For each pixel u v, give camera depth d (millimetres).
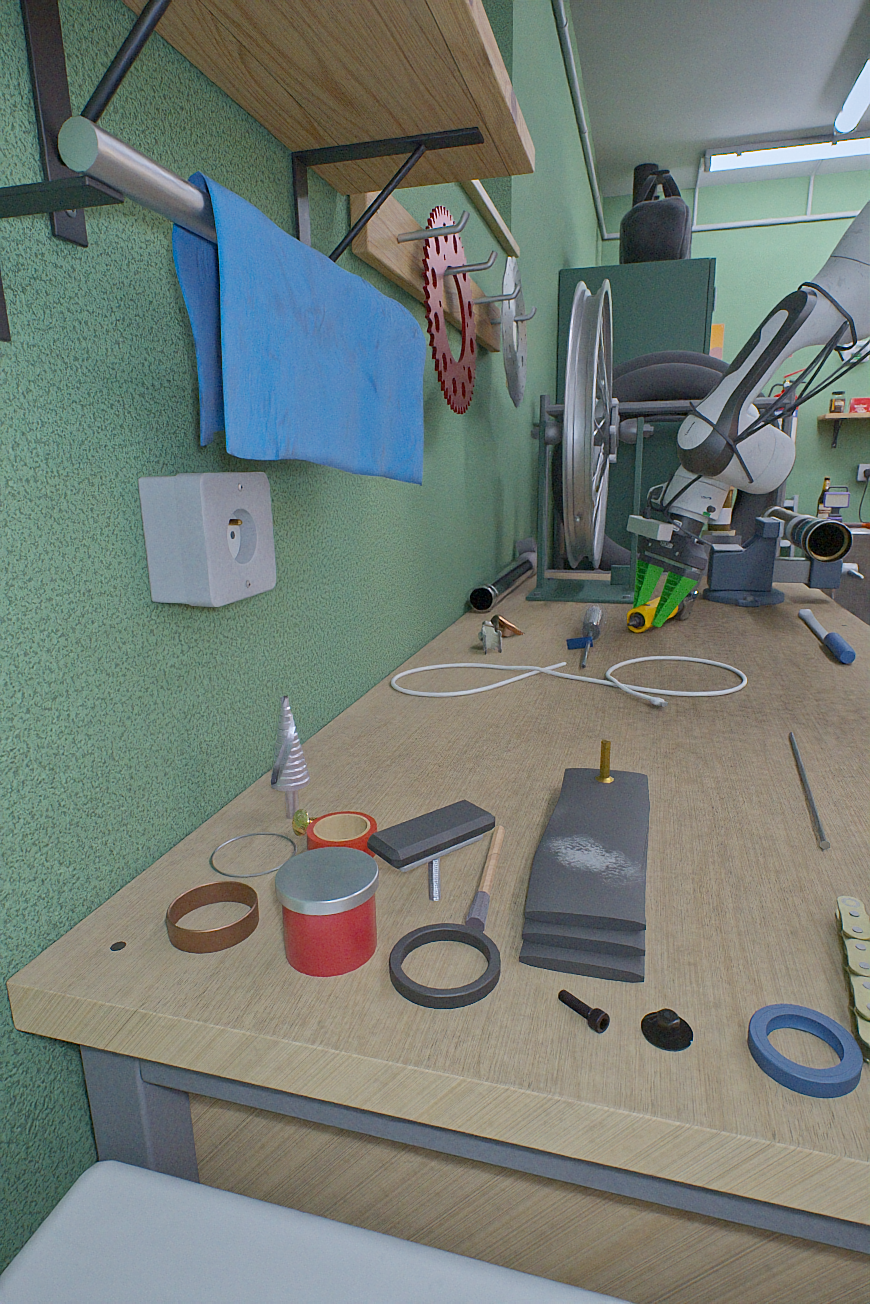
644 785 561
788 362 3900
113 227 439
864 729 736
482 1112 323
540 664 995
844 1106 304
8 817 388
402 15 445
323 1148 441
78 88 408
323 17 446
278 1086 352
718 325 3940
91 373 428
